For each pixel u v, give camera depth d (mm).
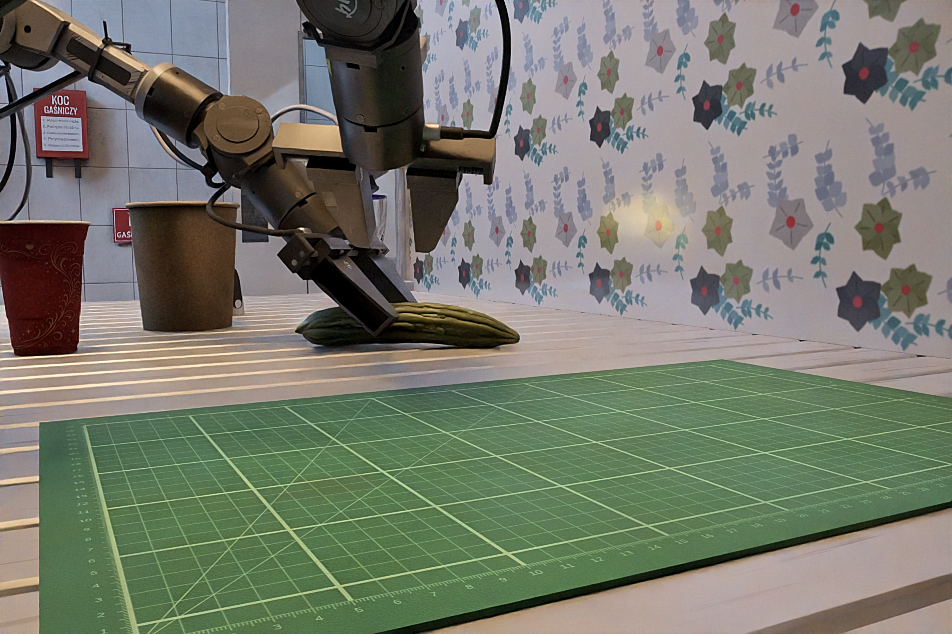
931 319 654
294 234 708
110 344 782
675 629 203
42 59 822
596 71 1027
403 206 1563
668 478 322
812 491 303
